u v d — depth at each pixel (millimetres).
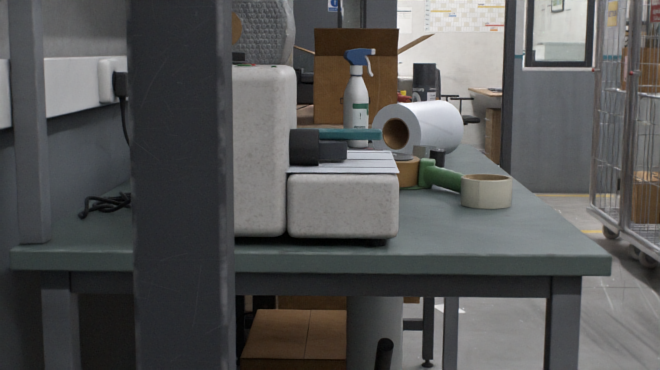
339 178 1186
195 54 626
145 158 639
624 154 4873
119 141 1877
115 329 1856
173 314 656
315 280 1221
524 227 1349
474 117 9381
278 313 2447
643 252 4817
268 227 1196
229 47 655
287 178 1208
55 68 1375
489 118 9002
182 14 622
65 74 1423
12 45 1179
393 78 3172
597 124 5540
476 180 1504
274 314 2437
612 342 3608
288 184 1191
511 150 7357
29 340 1354
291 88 1276
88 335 1663
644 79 4955
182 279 652
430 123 2087
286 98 1185
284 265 1183
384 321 1856
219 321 656
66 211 1528
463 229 1333
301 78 4307
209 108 632
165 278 652
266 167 1183
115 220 1391
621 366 3334
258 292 1225
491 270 1177
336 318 2405
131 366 1995
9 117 1190
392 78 3172
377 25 5695
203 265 650
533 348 3533
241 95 1169
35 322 1380
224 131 638
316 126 3157
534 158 7362
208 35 624
